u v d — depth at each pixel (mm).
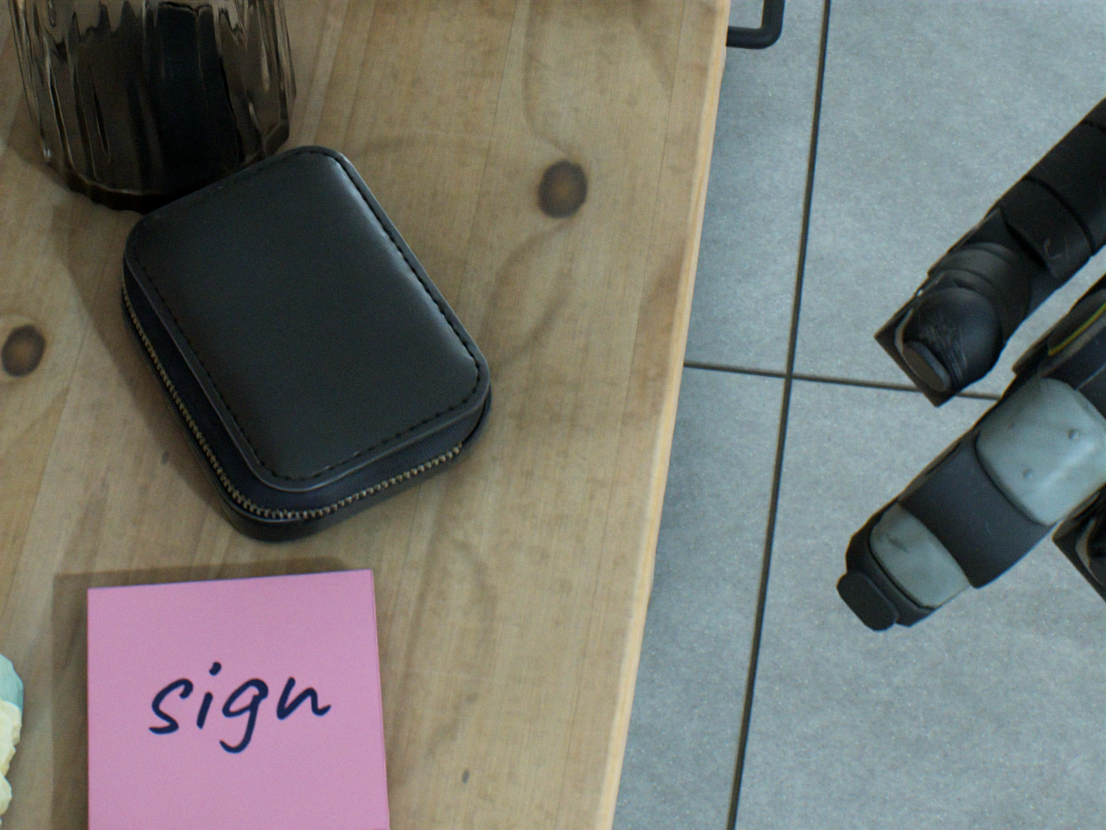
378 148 790
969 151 1675
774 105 1713
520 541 700
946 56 1727
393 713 670
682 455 1550
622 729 663
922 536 528
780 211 1658
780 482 1531
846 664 1449
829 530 1507
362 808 642
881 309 1603
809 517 1514
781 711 1434
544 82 801
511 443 720
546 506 706
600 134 787
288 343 716
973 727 1414
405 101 801
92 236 778
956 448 529
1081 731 1404
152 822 644
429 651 681
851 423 1552
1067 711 1413
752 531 1511
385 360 710
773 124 1703
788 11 1764
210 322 723
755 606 1479
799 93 1718
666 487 1536
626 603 685
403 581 695
